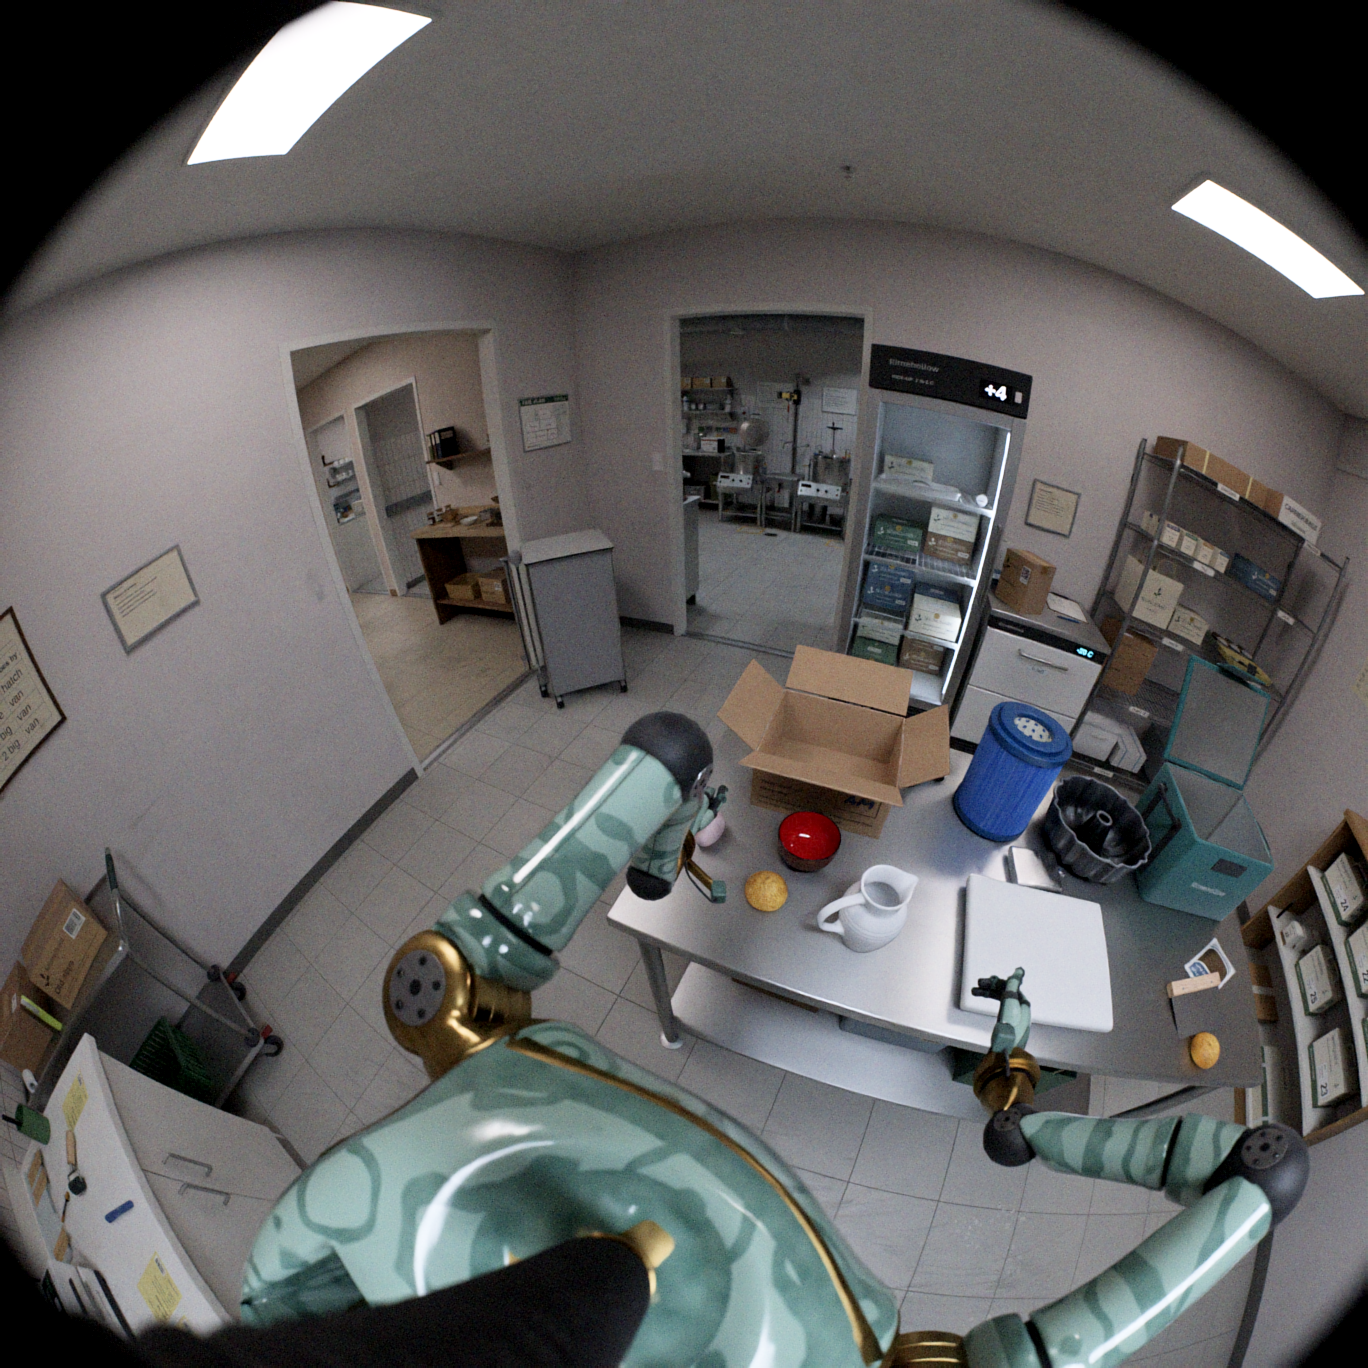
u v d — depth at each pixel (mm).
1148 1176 133
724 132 586
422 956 239
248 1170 555
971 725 2120
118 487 509
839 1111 1162
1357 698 708
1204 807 719
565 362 2099
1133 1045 501
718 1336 92
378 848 1885
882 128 452
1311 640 1026
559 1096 170
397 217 745
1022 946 643
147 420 494
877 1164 1023
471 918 247
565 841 288
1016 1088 283
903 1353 99
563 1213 135
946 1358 86
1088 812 869
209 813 1168
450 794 2146
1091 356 1155
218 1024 1013
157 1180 244
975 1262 724
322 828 1719
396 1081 1158
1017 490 1784
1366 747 649
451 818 2033
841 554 4736
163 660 884
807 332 4338
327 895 1674
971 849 840
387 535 3848
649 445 2424
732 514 5996
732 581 4039
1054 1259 648
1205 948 588
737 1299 104
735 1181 147
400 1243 99
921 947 698
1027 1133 234
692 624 3394
